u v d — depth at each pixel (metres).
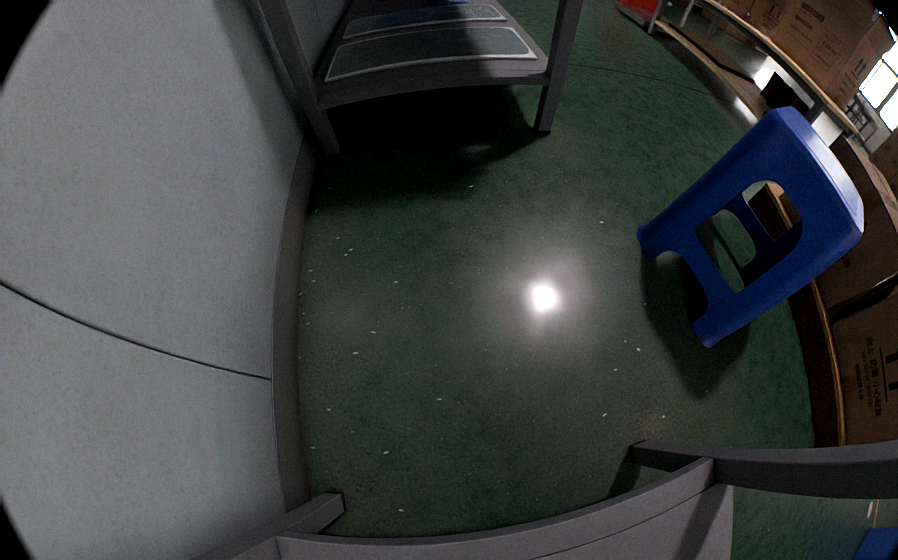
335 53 0.671
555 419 0.530
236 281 0.397
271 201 0.522
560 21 0.460
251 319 0.430
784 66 0.510
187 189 0.279
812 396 0.479
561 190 0.716
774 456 0.177
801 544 0.289
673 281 0.628
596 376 0.556
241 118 0.389
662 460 0.387
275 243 0.536
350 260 0.650
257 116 0.442
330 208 0.703
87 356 0.119
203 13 0.206
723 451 0.271
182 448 0.217
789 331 0.568
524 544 0.251
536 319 0.600
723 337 0.531
